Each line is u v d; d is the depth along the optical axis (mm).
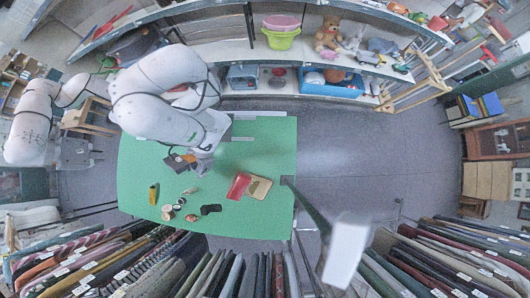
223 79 1163
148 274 229
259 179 554
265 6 520
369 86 1086
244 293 234
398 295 144
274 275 345
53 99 121
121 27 317
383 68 719
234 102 1421
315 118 1375
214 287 256
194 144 277
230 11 552
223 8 518
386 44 598
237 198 440
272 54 735
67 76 790
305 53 737
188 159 353
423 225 557
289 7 522
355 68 719
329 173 1287
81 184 1305
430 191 1199
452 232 337
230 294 235
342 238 79
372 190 1244
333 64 720
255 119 621
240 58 735
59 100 138
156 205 573
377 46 653
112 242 335
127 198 578
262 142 612
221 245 1183
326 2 312
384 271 283
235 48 755
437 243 318
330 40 663
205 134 279
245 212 566
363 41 737
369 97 1211
